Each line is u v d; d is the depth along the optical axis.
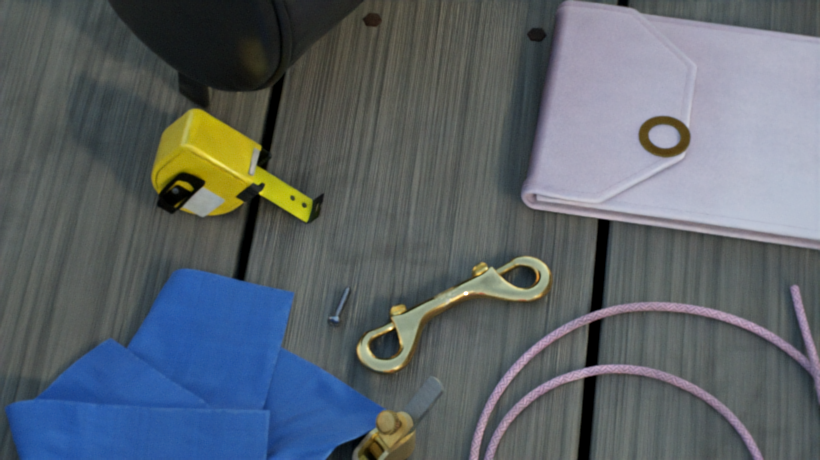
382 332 1.220
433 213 1.275
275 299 1.235
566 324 1.226
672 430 1.192
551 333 1.223
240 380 1.207
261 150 1.260
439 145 1.303
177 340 1.219
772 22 1.356
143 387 1.188
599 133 1.286
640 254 1.258
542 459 1.182
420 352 1.221
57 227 1.269
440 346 1.223
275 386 1.206
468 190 1.284
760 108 1.302
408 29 1.354
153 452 1.159
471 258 1.257
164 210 1.275
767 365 1.215
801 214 1.258
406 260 1.256
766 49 1.328
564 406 1.201
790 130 1.293
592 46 1.324
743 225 1.255
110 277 1.249
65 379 1.206
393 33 1.352
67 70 1.335
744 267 1.253
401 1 1.367
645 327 1.229
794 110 1.301
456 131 1.309
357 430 1.175
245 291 1.235
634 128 1.288
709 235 1.265
